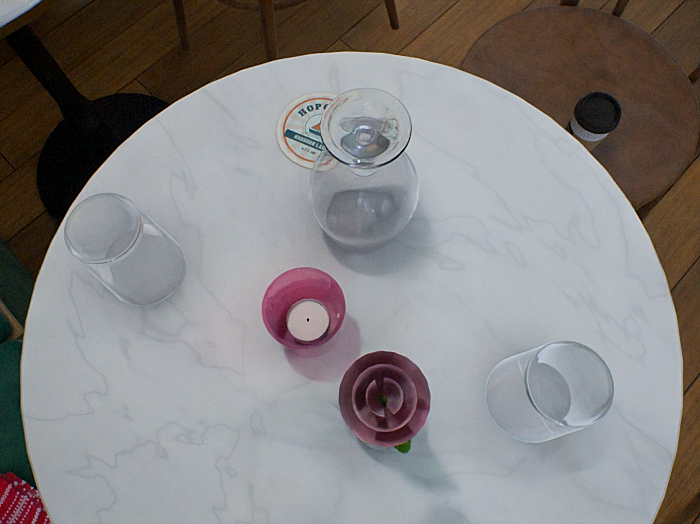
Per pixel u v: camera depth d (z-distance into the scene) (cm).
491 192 55.0
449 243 53.3
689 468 115.1
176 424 48.1
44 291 52.3
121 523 45.6
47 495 46.4
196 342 50.5
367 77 59.8
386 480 46.4
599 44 95.9
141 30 154.9
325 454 47.1
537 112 58.0
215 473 46.8
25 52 98.9
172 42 153.3
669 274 129.0
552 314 50.8
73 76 150.1
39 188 137.5
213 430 47.9
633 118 90.9
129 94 146.1
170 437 47.8
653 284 51.6
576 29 97.0
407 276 52.2
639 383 48.7
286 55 151.2
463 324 50.6
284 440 47.5
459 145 56.8
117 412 48.5
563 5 101.8
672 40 150.9
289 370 49.5
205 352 50.1
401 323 50.7
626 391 48.5
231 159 56.7
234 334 50.6
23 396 49.1
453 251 53.0
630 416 47.8
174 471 46.9
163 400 48.8
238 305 51.6
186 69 150.2
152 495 46.3
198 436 47.8
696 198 135.3
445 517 45.4
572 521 45.1
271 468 46.8
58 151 139.7
